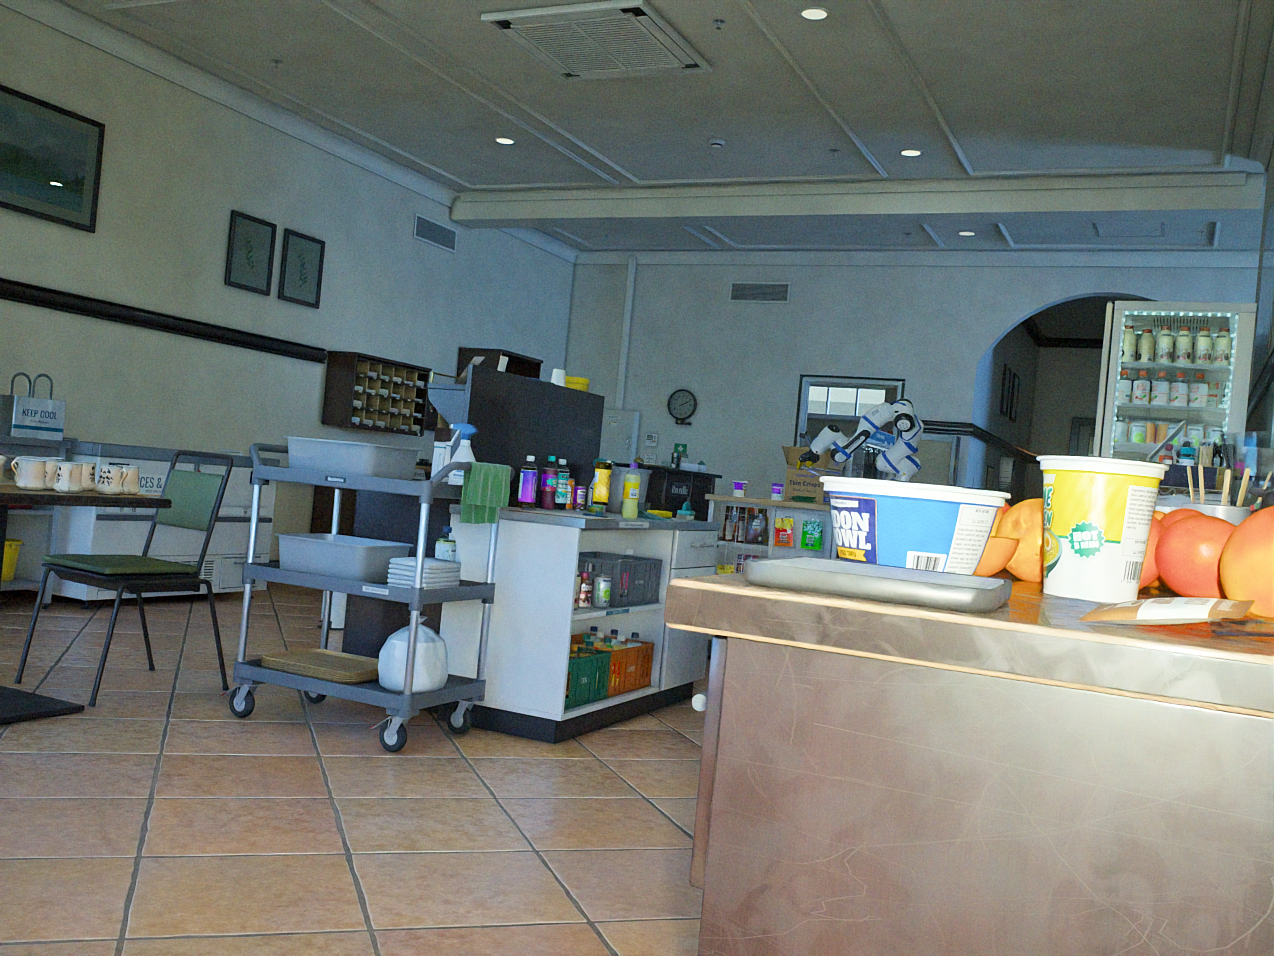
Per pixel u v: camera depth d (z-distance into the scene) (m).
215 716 3.932
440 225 9.655
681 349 11.247
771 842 0.677
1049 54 5.699
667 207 8.930
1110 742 0.603
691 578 0.709
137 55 6.797
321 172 8.320
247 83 7.344
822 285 10.678
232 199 7.583
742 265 11.018
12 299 6.213
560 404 4.928
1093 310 11.761
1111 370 4.767
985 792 0.628
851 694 0.661
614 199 9.128
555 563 4.011
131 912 2.247
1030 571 1.040
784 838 0.674
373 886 2.504
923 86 6.261
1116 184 7.560
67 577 4.194
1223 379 4.976
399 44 6.398
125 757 3.326
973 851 0.629
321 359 8.458
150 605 6.399
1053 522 0.891
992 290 10.033
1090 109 6.395
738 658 0.691
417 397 9.283
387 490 3.678
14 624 5.373
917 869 0.642
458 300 9.993
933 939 0.636
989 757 0.628
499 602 4.099
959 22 5.428
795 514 6.159
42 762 3.198
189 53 6.881
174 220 7.171
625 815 3.221
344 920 2.306
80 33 6.453
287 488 8.277
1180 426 4.274
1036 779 0.617
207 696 4.231
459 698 3.870
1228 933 0.576
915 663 0.636
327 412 8.524
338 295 8.595
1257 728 0.575
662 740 4.219
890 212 8.195
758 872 0.680
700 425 11.128
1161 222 8.559
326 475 3.784
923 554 0.848
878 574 0.705
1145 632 0.632
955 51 5.772
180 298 7.264
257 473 3.908
